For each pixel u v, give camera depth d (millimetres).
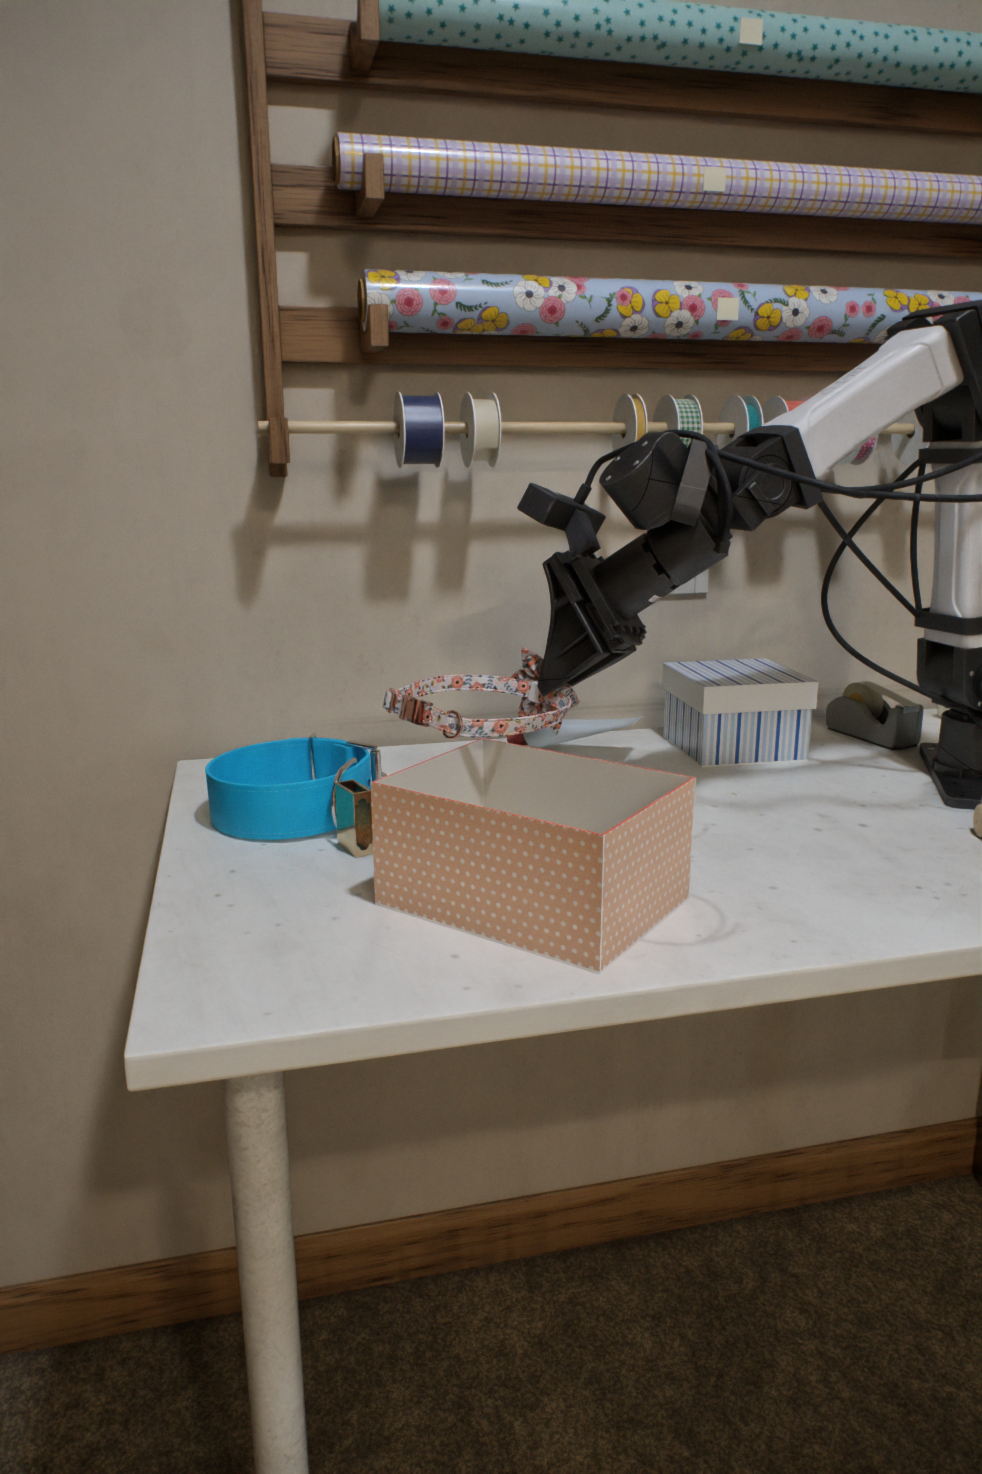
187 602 1125
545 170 1017
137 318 1042
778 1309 1363
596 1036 1398
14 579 1078
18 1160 1246
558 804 845
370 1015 634
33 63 966
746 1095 1486
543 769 845
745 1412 1218
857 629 1332
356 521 1146
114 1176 1282
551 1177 1441
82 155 995
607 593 907
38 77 970
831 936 735
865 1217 1525
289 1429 752
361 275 1034
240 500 1111
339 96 1034
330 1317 1351
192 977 680
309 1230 1369
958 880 830
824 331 1131
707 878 834
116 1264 1314
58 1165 1260
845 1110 1538
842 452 902
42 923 1178
